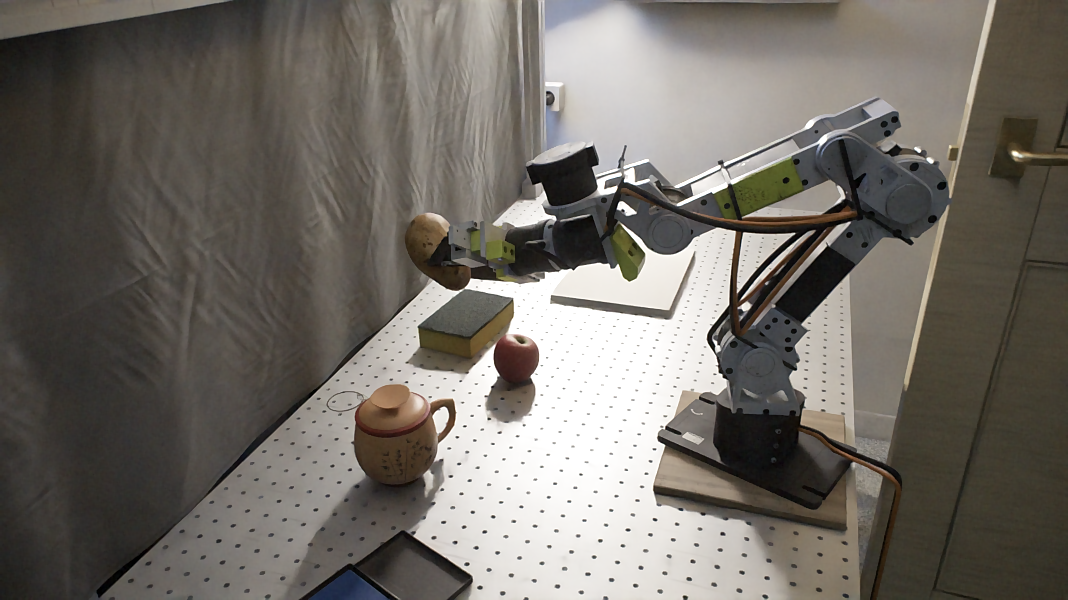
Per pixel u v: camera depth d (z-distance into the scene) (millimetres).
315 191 1090
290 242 1049
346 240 1190
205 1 787
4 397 687
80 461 777
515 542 863
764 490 914
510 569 828
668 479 935
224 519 907
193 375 904
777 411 912
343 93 1127
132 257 794
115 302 783
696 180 865
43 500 738
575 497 926
